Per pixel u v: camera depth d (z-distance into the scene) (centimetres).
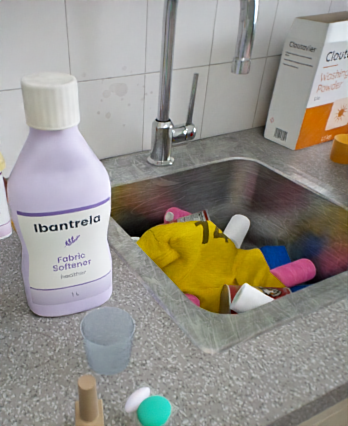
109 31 73.8
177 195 86.1
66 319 50.7
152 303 53.2
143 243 78.7
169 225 75.8
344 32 80.5
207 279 77.2
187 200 88.0
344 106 91.9
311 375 44.9
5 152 76.7
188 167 84.2
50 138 38.6
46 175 40.2
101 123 82.4
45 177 40.3
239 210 94.1
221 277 77.5
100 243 47.2
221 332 49.2
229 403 42.0
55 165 39.9
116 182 78.5
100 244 47.3
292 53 84.9
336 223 74.5
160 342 48.1
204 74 87.4
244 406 41.8
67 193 41.4
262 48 90.7
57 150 39.1
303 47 82.6
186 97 88.3
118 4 72.2
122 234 64.9
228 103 94.4
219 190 90.9
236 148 91.7
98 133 83.3
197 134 95.0
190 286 77.7
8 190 41.9
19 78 71.0
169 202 86.0
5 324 49.9
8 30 66.6
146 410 39.1
